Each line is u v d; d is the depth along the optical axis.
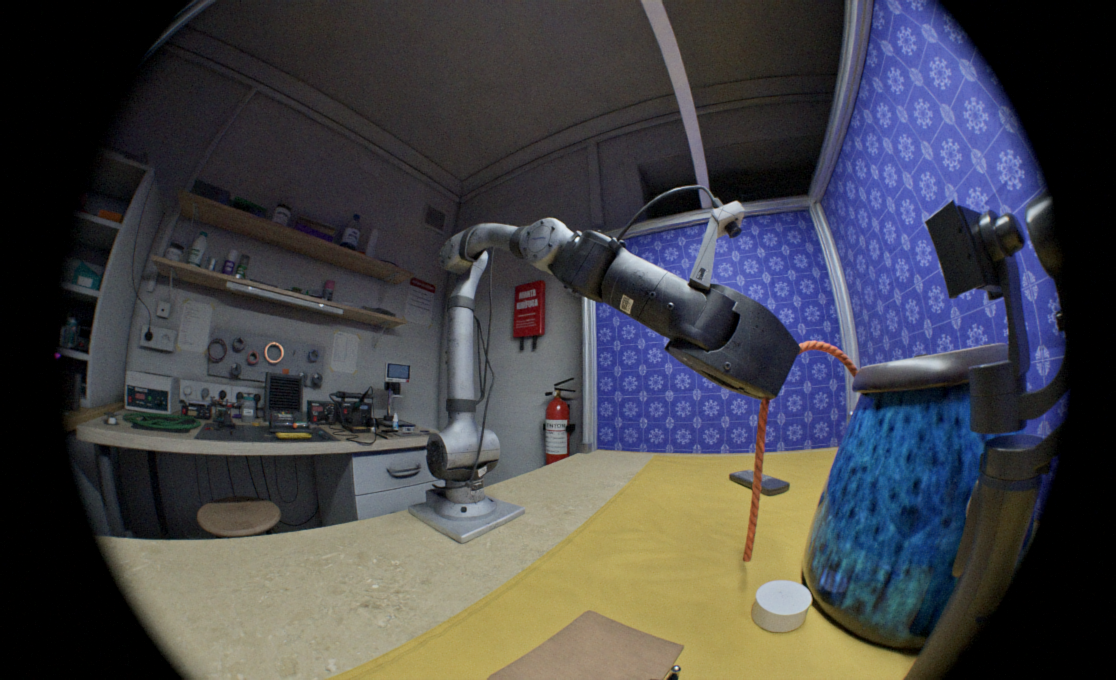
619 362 0.996
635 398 0.947
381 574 0.207
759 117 0.979
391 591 0.184
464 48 0.880
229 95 0.428
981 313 0.120
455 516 0.357
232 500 0.450
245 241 0.744
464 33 0.795
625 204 1.303
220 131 0.467
